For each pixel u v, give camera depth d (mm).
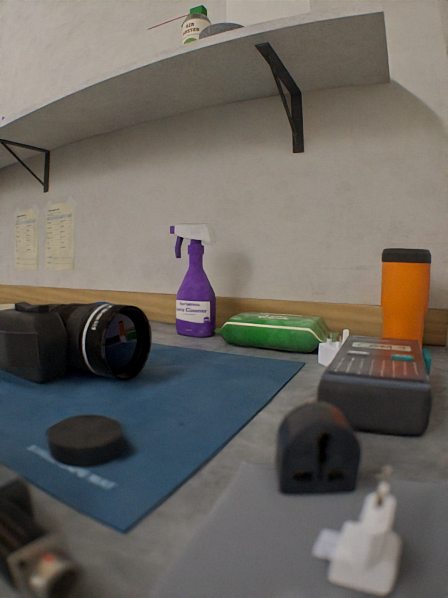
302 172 718
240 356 566
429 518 175
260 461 261
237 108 770
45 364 401
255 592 137
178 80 657
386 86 616
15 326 415
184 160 845
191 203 846
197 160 829
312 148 703
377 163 646
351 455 207
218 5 761
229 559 159
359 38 474
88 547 163
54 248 1088
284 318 621
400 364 325
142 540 173
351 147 666
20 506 164
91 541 168
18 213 1175
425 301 506
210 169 815
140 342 483
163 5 835
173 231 736
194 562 157
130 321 459
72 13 1004
